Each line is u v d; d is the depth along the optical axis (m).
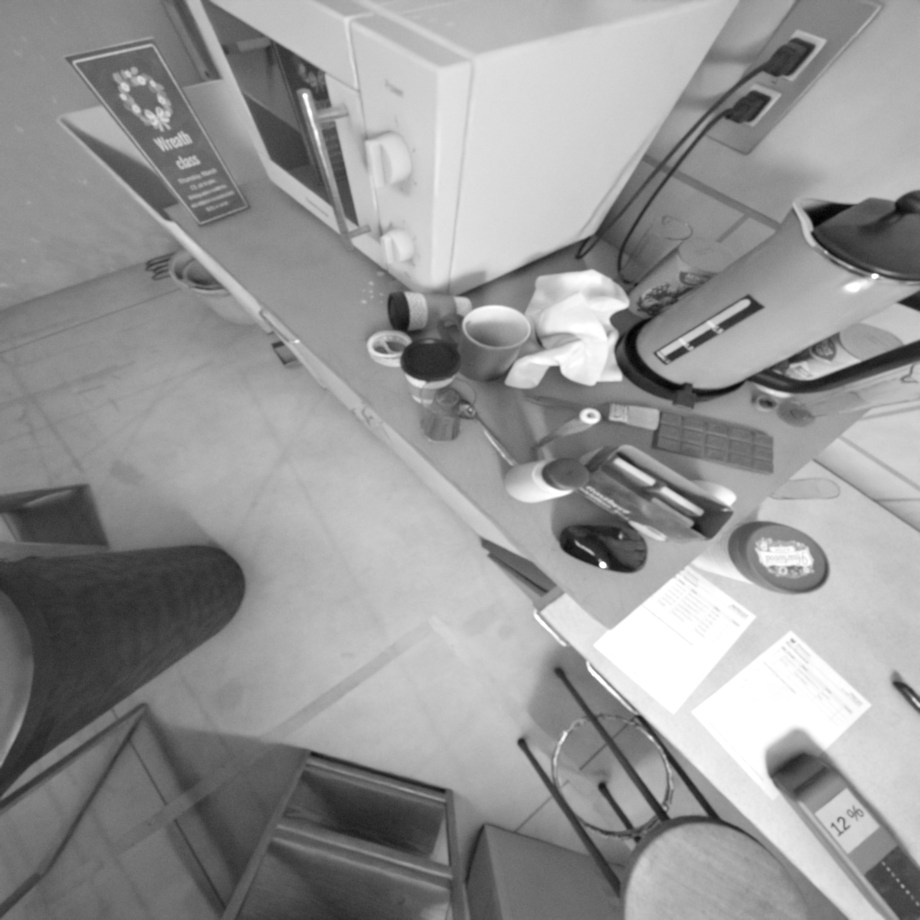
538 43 0.224
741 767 0.391
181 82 1.184
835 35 0.279
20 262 1.378
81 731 0.940
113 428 1.290
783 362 0.402
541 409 0.411
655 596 0.459
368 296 0.470
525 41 0.222
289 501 1.211
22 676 0.450
